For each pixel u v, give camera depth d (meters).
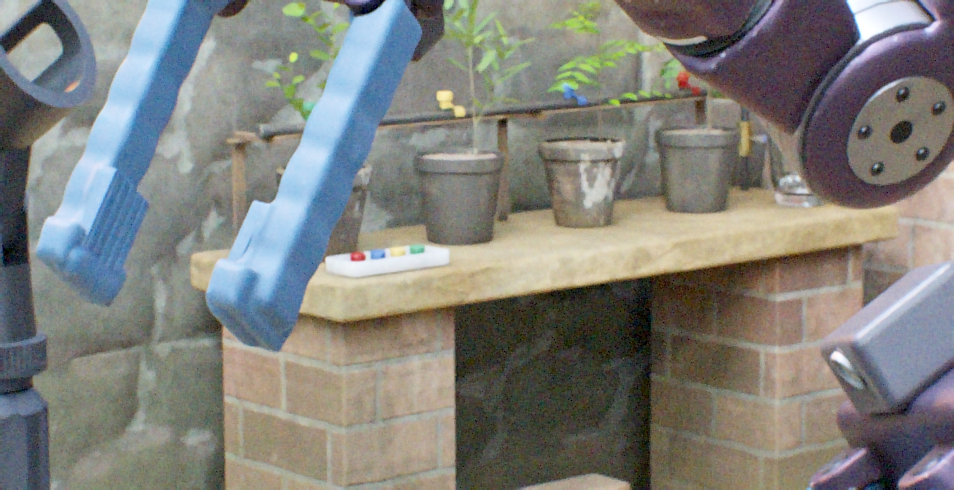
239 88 4.123
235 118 4.125
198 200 4.107
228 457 4.064
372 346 3.839
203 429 4.159
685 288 4.576
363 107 0.903
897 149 1.166
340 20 4.252
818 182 1.167
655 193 4.750
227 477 4.071
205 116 4.089
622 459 4.763
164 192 4.051
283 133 3.930
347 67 0.905
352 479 3.838
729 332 4.499
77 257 0.914
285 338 0.898
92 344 3.994
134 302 4.030
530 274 3.963
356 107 0.900
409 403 3.896
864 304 4.769
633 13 1.118
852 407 0.700
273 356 3.944
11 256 0.643
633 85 4.686
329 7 4.244
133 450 4.057
